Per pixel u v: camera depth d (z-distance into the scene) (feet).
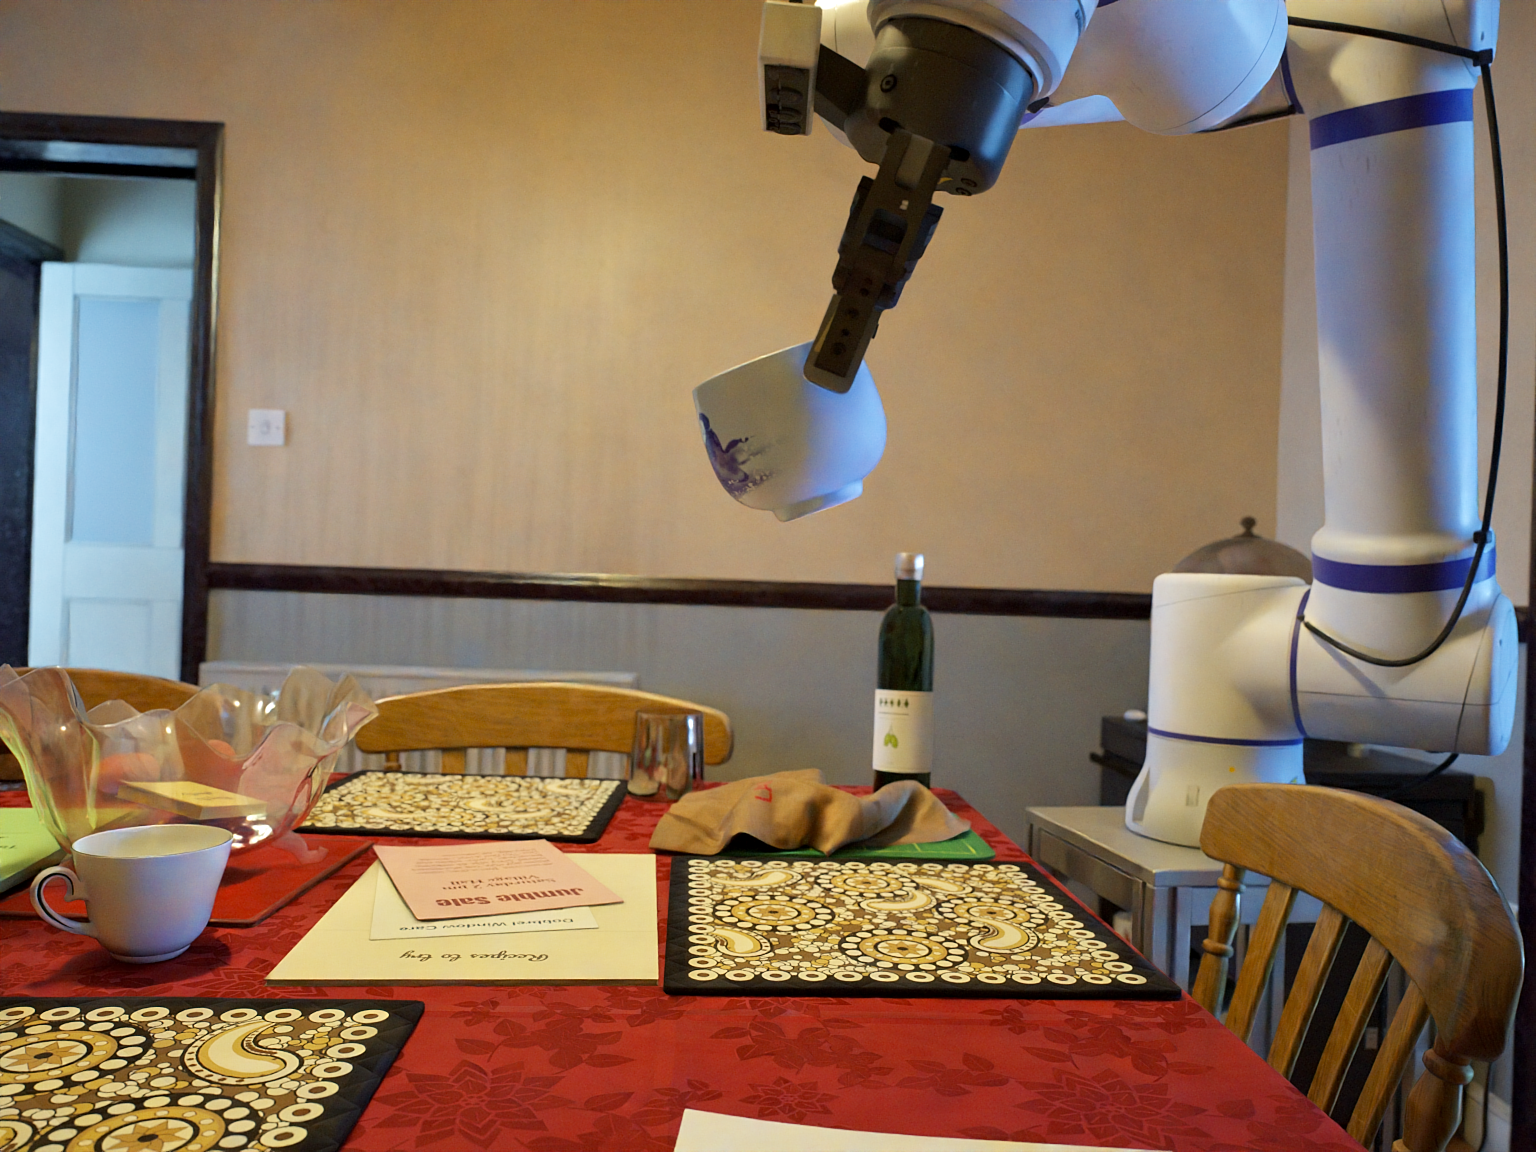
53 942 2.406
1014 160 9.544
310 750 8.860
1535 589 6.498
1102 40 1.935
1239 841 3.284
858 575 9.484
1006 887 3.058
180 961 2.318
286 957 2.322
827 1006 2.193
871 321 1.591
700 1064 1.913
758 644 9.445
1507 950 1.949
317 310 9.269
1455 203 3.291
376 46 9.289
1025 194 9.549
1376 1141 4.203
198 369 9.190
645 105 9.395
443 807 3.836
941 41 1.603
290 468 9.260
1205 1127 1.748
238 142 9.237
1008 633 9.546
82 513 12.964
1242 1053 2.035
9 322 13.002
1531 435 6.682
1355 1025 2.535
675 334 9.409
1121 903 3.789
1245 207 9.640
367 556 9.290
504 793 4.112
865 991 2.247
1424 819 2.542
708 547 9.424
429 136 9.311
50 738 3.970
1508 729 3.652
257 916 2.577
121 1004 2.046
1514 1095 6.528
